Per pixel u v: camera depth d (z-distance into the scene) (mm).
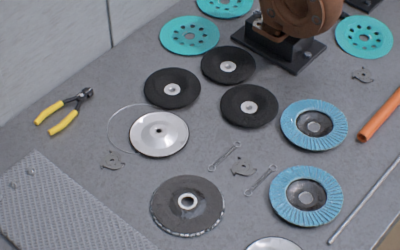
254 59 1321
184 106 1235
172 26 1383
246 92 1241
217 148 1166
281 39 1270
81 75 1293
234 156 1153
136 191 1104
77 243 1021
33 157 1139
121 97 1252
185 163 1143
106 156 1150
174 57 1326
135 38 1367
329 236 1041
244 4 1432
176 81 1271
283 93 1257
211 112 1224
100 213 1060
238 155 1155
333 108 1214
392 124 1202
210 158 1151
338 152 1158
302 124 1198
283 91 1260
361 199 1089
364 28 1375
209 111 1226
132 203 1087
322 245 1030
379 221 1058
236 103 1227
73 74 1315
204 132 1191
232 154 1156
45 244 1020
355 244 1030
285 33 1272
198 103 1240
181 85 1264
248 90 1243
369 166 1136
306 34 1213
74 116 1210
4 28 1104
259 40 1325
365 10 1419
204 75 1291
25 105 1247
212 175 1126
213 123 1206
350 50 1334
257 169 1134
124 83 1277
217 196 1086
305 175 1108
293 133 1172
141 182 1116
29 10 1129
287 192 1091
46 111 1212
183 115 1219
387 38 1354
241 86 1252
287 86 1269
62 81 1298
